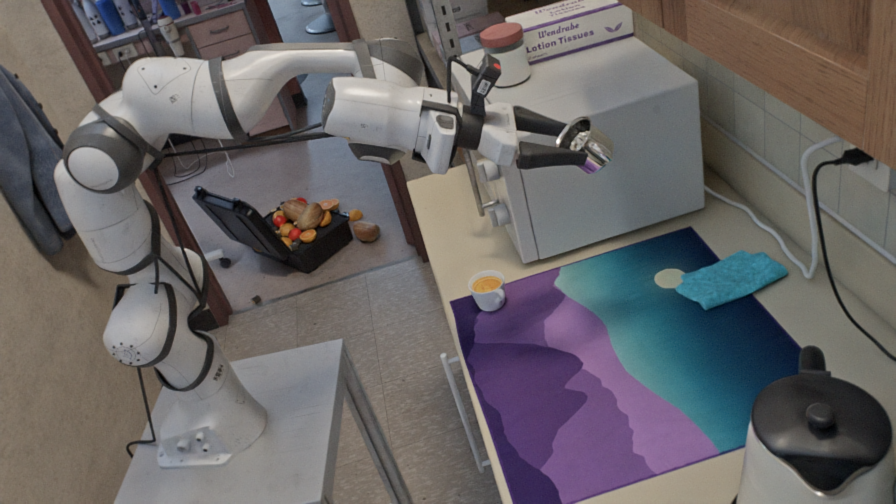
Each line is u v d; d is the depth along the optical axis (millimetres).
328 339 2801
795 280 1154
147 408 1420
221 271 3421
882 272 1011
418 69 1060
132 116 1026
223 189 4177
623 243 1340
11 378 1805
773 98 1173
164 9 4123
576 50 1431
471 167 1366
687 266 1243
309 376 1537
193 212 4022
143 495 1372
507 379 1126
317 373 1539
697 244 1285
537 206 1276
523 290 1295
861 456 642
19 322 1910
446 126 922
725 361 1051
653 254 1291
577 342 1155
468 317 1271
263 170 4262
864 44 486
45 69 2413
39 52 2383
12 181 1956
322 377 1524
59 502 1841
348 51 1048
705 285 1177
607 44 1433
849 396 692
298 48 1043
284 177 4112
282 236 3306
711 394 1009
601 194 1288
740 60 640
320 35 6336
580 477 950
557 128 1042
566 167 1247
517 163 965
